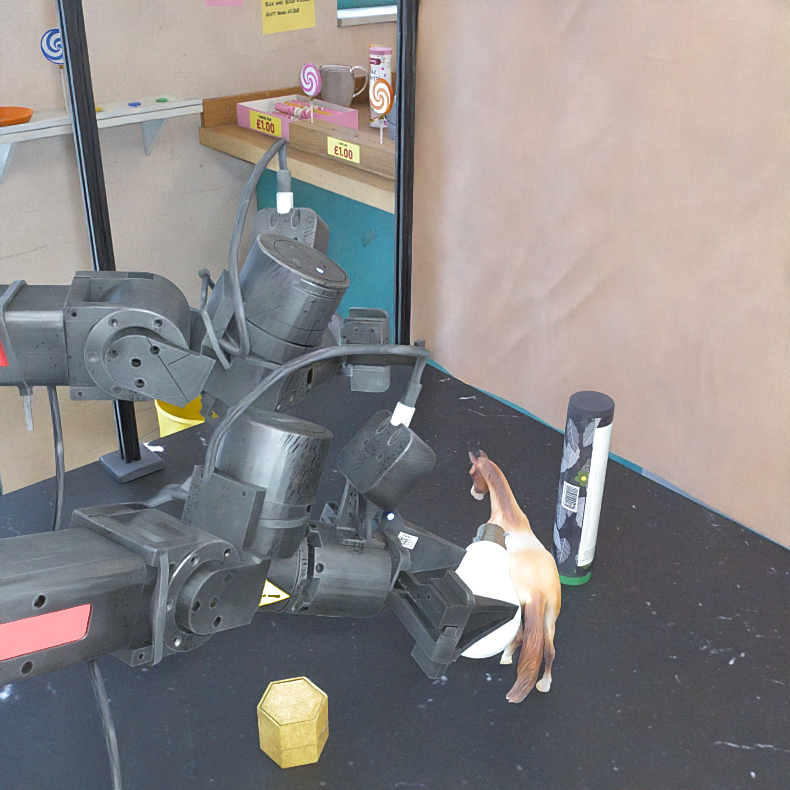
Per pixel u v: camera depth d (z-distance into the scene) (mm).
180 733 825
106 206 1036
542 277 1235
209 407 599
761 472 1064
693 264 1059
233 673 889
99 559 433
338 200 2094
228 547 492
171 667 895
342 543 570
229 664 899
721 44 951
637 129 1053
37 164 1974
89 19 1933
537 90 1146
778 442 1035
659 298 1107
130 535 461
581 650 920
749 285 1008
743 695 869
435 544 672
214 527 524
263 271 554
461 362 1399
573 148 1129
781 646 926
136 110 1915
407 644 925
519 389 1335
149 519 492
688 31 971
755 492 1078
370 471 560
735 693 871
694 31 967
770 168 951
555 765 799
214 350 553
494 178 1240
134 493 1147
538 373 1293
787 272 969
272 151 611
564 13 1083
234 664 899
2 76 1862
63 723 833
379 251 2039
